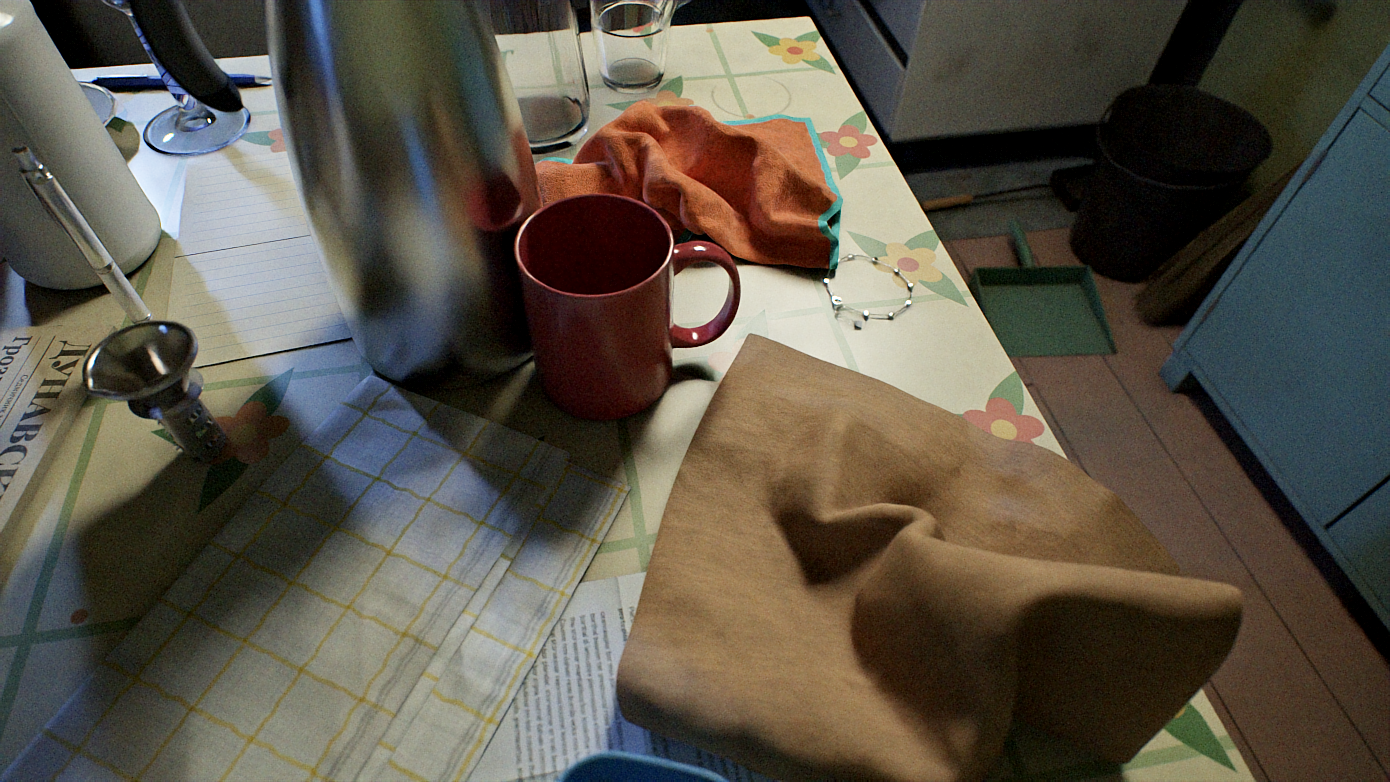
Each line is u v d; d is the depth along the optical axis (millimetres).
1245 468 1372
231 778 337
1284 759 1077
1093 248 1641
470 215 393
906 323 518
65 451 442
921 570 327
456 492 425
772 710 324
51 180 394
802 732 316
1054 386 1477
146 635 371
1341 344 1131
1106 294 1633
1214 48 1708
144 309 462
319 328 502
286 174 598
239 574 393
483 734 351
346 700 357
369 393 460
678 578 383
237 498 426
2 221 467
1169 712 311
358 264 402
